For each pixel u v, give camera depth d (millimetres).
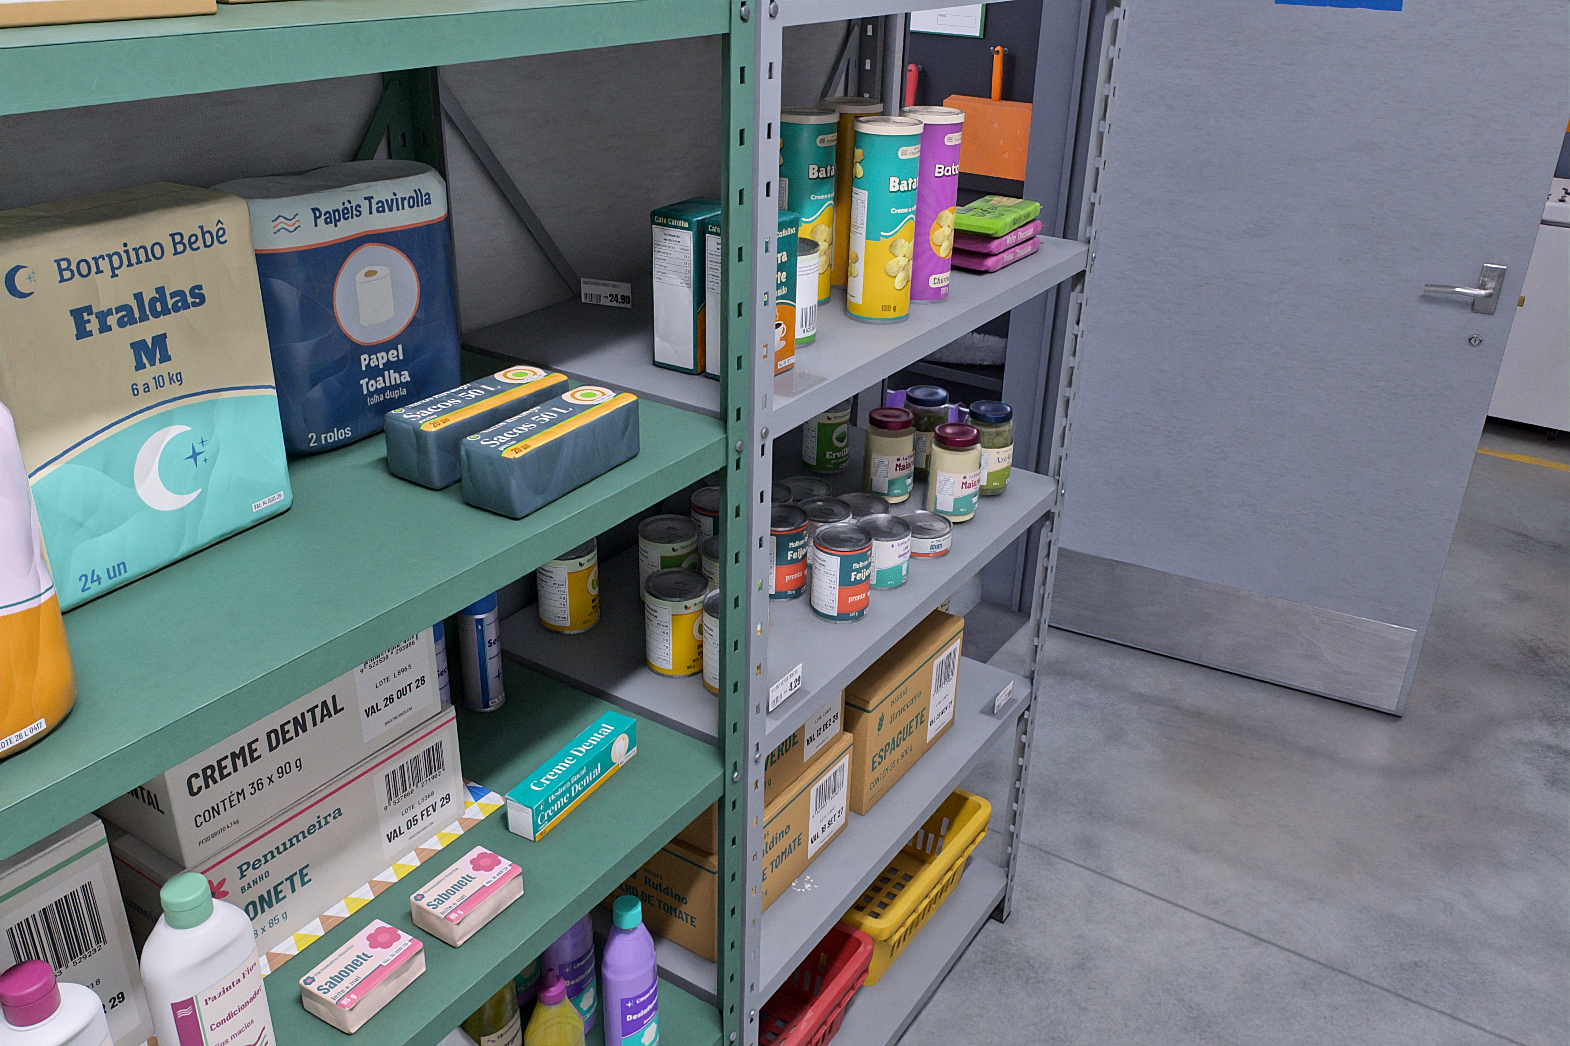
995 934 2429
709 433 1211
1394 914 2508
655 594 1491
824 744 1768
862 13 1217
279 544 986
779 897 1752
